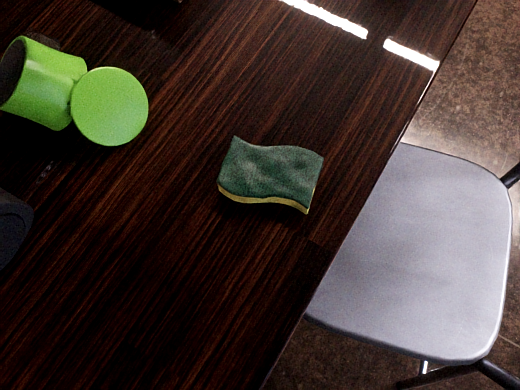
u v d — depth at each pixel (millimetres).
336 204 516
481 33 1740
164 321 468
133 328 465
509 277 1394
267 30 607
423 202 816
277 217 510
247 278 485
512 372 1294
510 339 1327
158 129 551
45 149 541
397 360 1306
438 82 1657
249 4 623
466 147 1559
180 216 510
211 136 548
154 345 459
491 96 1635
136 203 516
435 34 605
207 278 484
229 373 450
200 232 503
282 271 487
